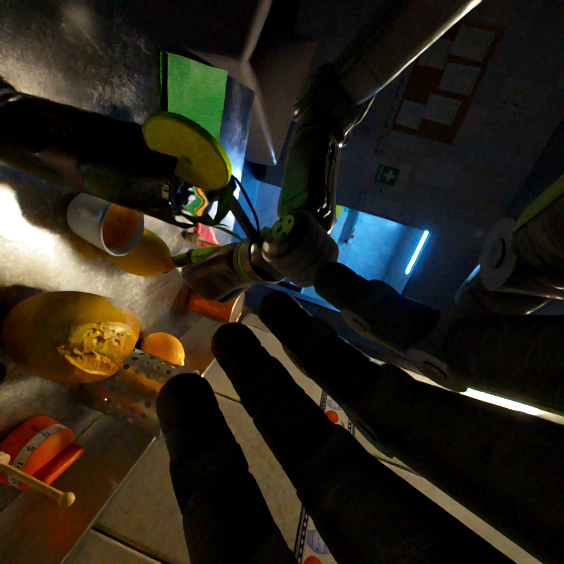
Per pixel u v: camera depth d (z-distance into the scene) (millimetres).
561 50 2435
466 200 3045
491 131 2765
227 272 362
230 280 372
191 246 568
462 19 2499
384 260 7521
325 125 394
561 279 51
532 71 2530
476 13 2473
